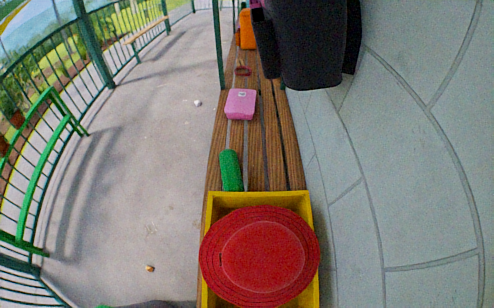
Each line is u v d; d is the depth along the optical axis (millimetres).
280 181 683
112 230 719
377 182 260
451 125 104
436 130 130
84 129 1091
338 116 420
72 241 607
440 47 95
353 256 293
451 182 101
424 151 153
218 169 714
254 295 314
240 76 1152
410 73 165
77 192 825
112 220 756
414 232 149
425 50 123
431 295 67
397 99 205
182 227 782
